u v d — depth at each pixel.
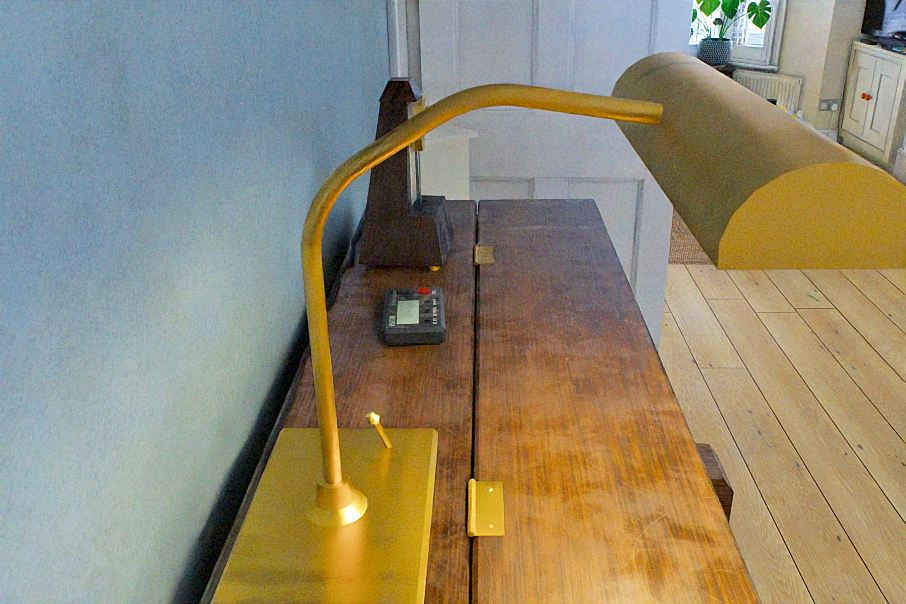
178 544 0.553
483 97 0.439
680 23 2.544
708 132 0.385
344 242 1.218
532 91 0.438
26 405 0.370
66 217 0.406
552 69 2.642
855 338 3.468
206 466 0.609
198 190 0.595
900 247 0.315
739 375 3.204
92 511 0.432
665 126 0.437
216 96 0.636
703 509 0.580
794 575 2.217
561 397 0.722
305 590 0.493
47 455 0.388
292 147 0.888
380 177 0.968
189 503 0.574
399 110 0.944
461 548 0.548
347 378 0.760
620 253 2.896
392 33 1.786
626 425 0.679
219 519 0.639
